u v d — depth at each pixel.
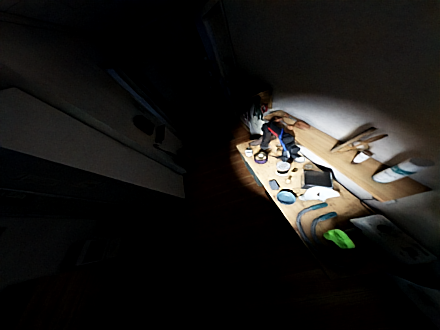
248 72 1.233
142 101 2.715
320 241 0.710
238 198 1.742
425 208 0.503
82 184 1.142
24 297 0.963
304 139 0.778
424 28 0.303
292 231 1.311
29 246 1.292
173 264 1.466
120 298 1.396
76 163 0.917
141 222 2.002
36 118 0.848
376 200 0.654
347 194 0.814
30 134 0.778
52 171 0.924
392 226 0.595
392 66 0.381
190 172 2.397
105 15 1.608
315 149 0.708
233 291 1.161
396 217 0.639
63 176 0.996
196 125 3.593
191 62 3.223
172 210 1.962
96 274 1.310
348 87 0.518
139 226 1.965
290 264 1.157
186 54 3.150
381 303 0.886
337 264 0.628
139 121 1.700
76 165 0.911
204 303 1.171
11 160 0.771
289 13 0.572
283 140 0.784
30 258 1.262
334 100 0.602
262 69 0.995
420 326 0.792
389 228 0.581
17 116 0.769
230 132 2.828
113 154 1.247
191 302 1.204
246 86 1.149
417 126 0.401
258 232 1.403
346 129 0.626
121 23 2.105
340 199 0.808
